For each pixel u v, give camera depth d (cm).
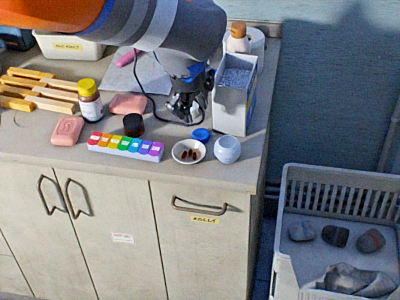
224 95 120.1
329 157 189.0
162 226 139.2
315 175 169.8
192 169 121.0
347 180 168.5
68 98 138.7
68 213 144.5
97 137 126.4
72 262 163.2
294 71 166.0
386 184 166.2
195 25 83.8
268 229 214.7
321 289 161.5
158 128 131.4
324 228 175.5
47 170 132.5
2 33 154.7
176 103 109.8
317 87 168.5
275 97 174.9
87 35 70.4
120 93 141.9
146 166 122.4
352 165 189.4
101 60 153.1
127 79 145.0
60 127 129.3
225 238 136.9
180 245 143.7
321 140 184.0
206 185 120.3
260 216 184.2
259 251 207.5
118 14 70.6
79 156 125.7
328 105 172.6
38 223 151.2
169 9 78.9
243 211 127.3
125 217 139.9
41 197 134.7
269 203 214.2
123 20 72.8
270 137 188.2
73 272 167.6
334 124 177.7
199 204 129.1
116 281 165.8
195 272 152.0
